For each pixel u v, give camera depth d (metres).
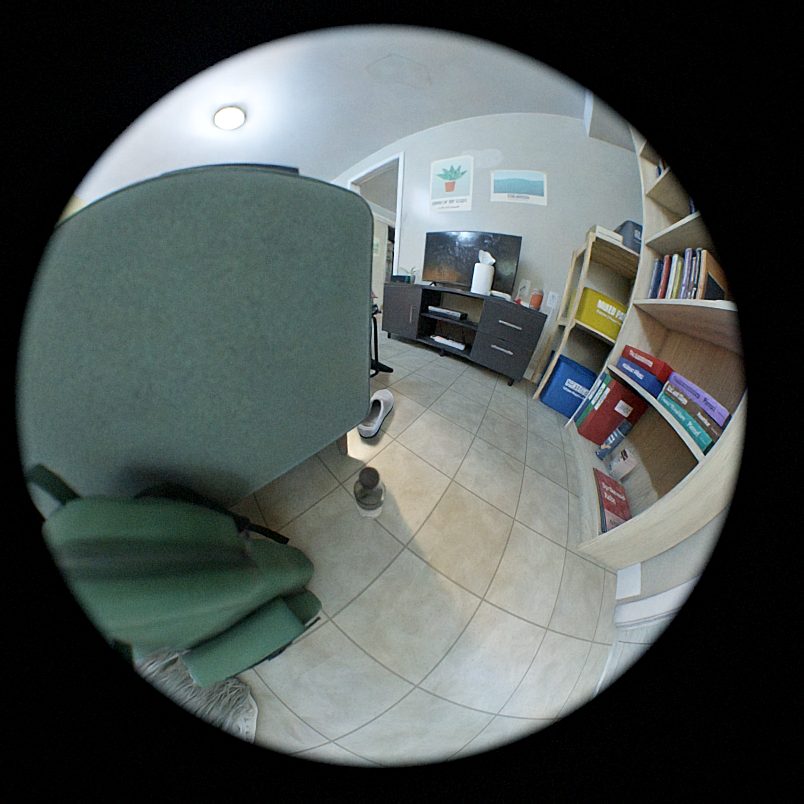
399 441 0.527
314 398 0.232
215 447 0.136
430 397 0.737
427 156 0.527
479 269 0.730
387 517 0.331
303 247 0.122
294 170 0.075
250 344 0.133
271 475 0.222
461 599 0.163
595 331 0.370
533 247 0.572
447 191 0.687
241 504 0.294
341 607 0.159
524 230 0.546
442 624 0.125
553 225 0.385
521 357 0.732
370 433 0.509
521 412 0.667
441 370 0.976
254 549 0.111
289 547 0.196
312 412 0.240
